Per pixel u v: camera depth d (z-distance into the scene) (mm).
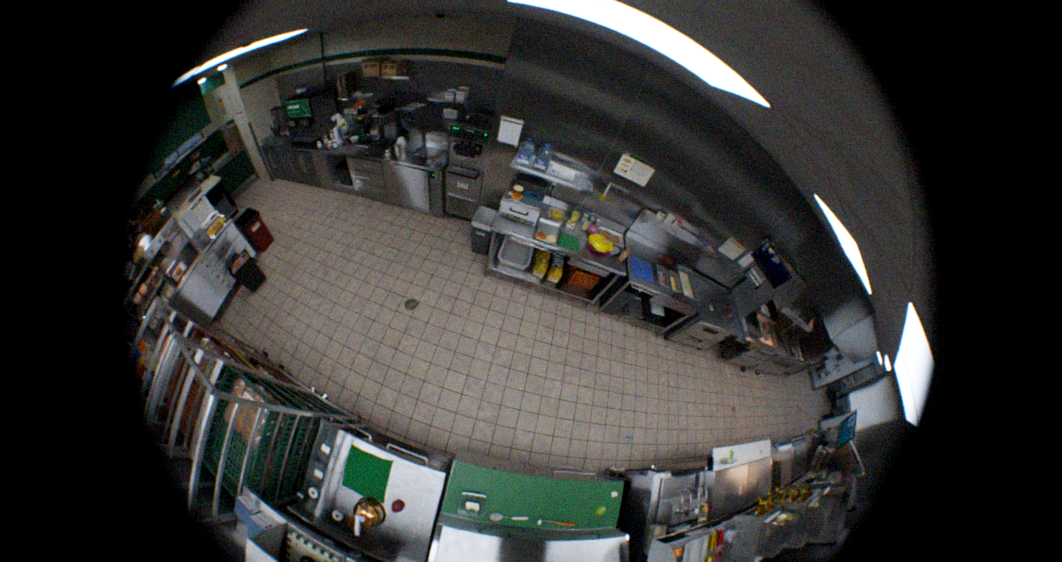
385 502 838
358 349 2036
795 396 3394
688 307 2483
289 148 2194
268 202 2522
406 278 2639
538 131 1959
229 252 1386
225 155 2707
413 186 2764
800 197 1457
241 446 448
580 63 1348
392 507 800
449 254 2992
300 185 2932
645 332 3144
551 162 2187
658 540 738
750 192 1748
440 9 978
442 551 653
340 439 950
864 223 284
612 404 2452
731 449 1489
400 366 2099
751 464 1377
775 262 1509
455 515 920
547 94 1638
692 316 2638
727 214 2076
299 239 2417
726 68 388
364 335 2135
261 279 1855
